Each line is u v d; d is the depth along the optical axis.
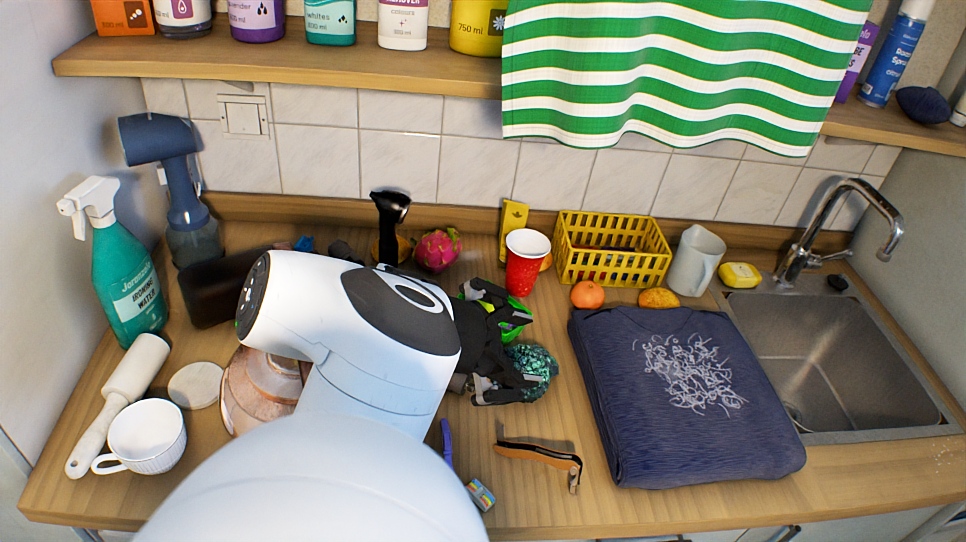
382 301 0.356
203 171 0.992
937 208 0.965
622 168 1.050
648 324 0.886
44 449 0.643
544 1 0.408
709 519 0.689
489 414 0.780
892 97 0.921
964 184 0.904
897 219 0.815
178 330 0.827
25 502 0.586
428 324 0.358
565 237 1.009
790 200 1.126
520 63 0.436
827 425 1.061
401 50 0.749
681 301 1.025
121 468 0.616
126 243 0.711
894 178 1.074
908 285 1.031
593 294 0.938
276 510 0.113
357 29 0.801
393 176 1.028
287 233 1.043
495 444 0.744
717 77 0.430
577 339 0.875
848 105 0.834
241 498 0.117
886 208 0.836
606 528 0.675
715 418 0.750
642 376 0.794
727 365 0.827
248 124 0.927
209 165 0.985
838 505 0.719
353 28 0.727
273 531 0.106
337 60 0.694
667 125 0.461
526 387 0.607
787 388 1.130
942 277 0.950
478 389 0.549
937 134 0.805
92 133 0.739
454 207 1.072
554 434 0.767
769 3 0.409
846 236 1.187
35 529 0.707
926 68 0.941
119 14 0.681
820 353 1.180
